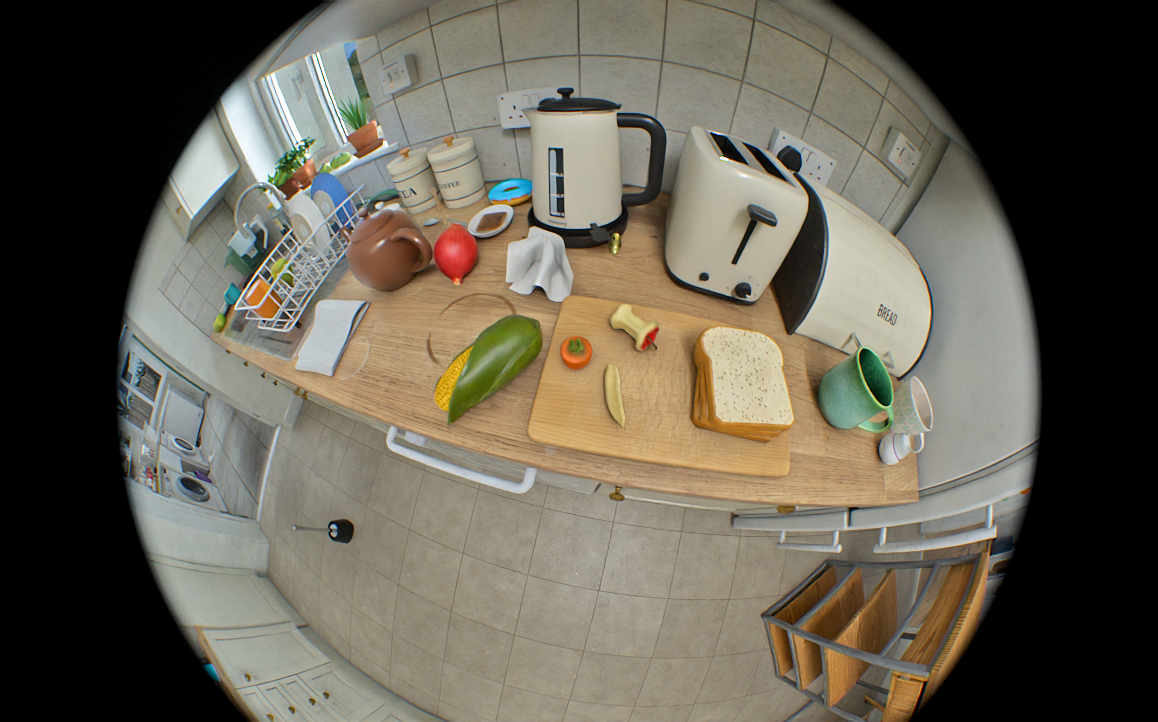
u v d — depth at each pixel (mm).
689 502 786
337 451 1172
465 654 791
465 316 350
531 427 267
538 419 270
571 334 310
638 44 198
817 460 256
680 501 795
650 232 421
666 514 1059
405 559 968
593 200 335
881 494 223
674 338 306
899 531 818
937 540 132
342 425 1236
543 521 1062
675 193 328
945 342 177
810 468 253
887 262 208
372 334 347
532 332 271
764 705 548
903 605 539
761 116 256
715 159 199
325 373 317
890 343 255
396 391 306
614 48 214
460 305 359
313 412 1272
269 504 986
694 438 258
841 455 255
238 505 924
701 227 266
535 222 416
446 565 971
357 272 305
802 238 277
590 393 280
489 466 812
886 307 229
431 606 883
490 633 848
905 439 196
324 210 392
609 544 1018
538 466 272
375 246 287
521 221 442
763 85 193
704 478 259
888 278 212
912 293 201
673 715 623
